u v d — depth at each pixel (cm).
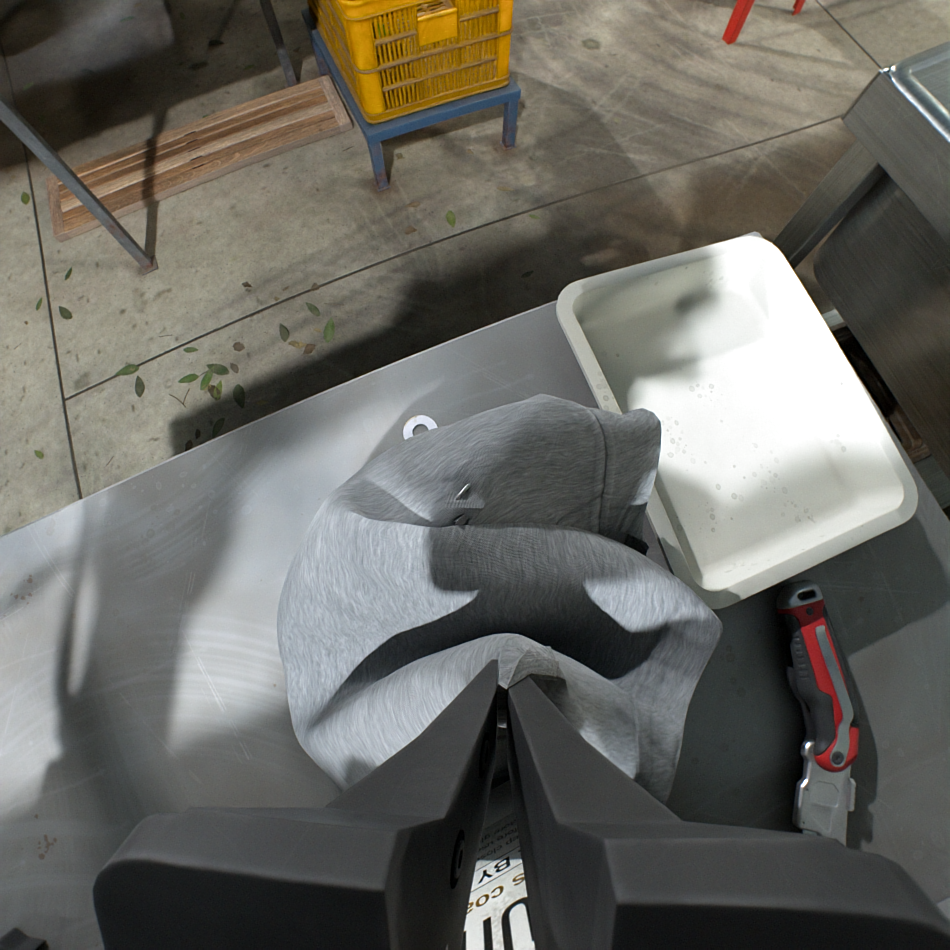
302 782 27.4
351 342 128.2
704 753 27.4
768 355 33.5
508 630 19.6
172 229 140.1
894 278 48.7
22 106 156.8
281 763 27.7
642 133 146.5
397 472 20.1
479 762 8.5
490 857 19.3
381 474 20.6
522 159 143.7
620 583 17.9
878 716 27.5
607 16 162.4
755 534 30.3
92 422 124.3
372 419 33.1
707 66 155.1
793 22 160.7
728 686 28.3
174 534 31.3
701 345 33.7
